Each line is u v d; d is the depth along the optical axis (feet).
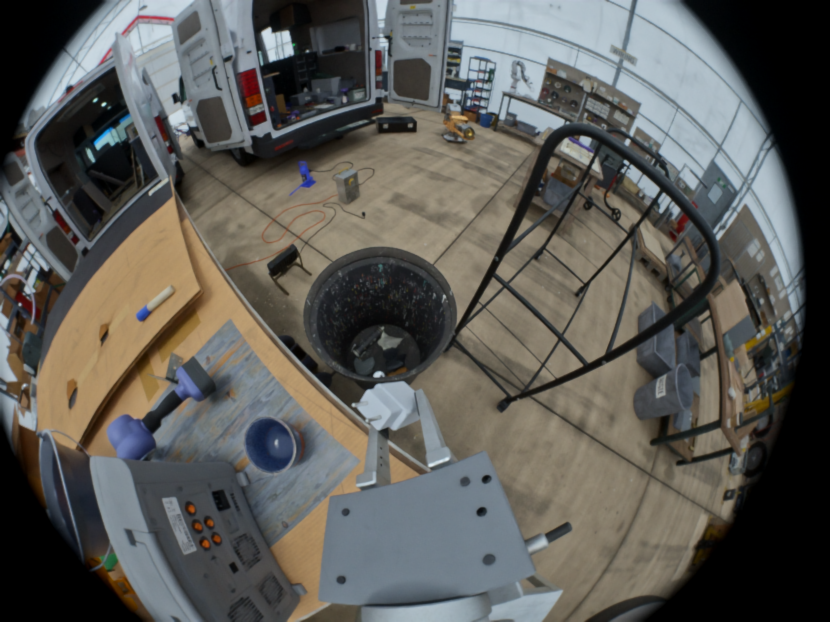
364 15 5.038
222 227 6.467
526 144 11.355
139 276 1.432
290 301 4.938
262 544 0.613
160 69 10.224
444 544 0.240
